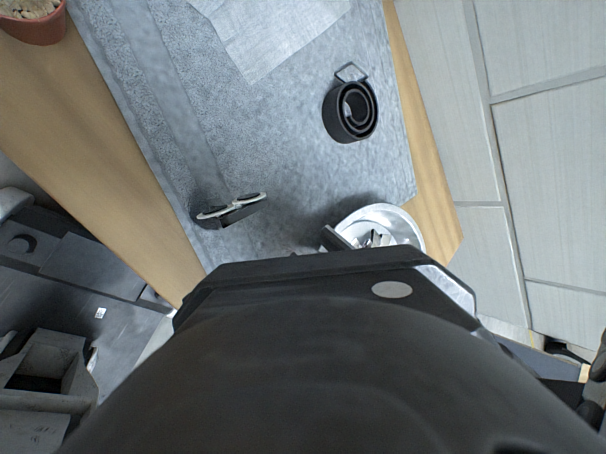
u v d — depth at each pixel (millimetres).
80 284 693
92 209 225
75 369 486
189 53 256
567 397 101
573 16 317
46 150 206
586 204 432
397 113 452
